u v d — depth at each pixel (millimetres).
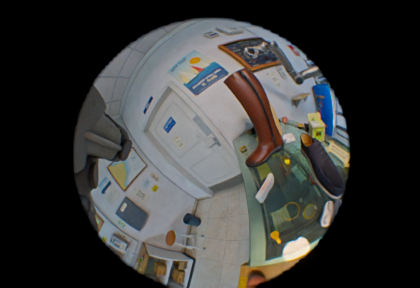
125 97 492
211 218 1122
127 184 650
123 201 407
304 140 146
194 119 905
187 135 1039
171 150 1217
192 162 1286
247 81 155
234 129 811
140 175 981
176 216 1102
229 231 713
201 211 1422
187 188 1591
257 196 188
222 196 1455
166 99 758
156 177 1278
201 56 311
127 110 704
